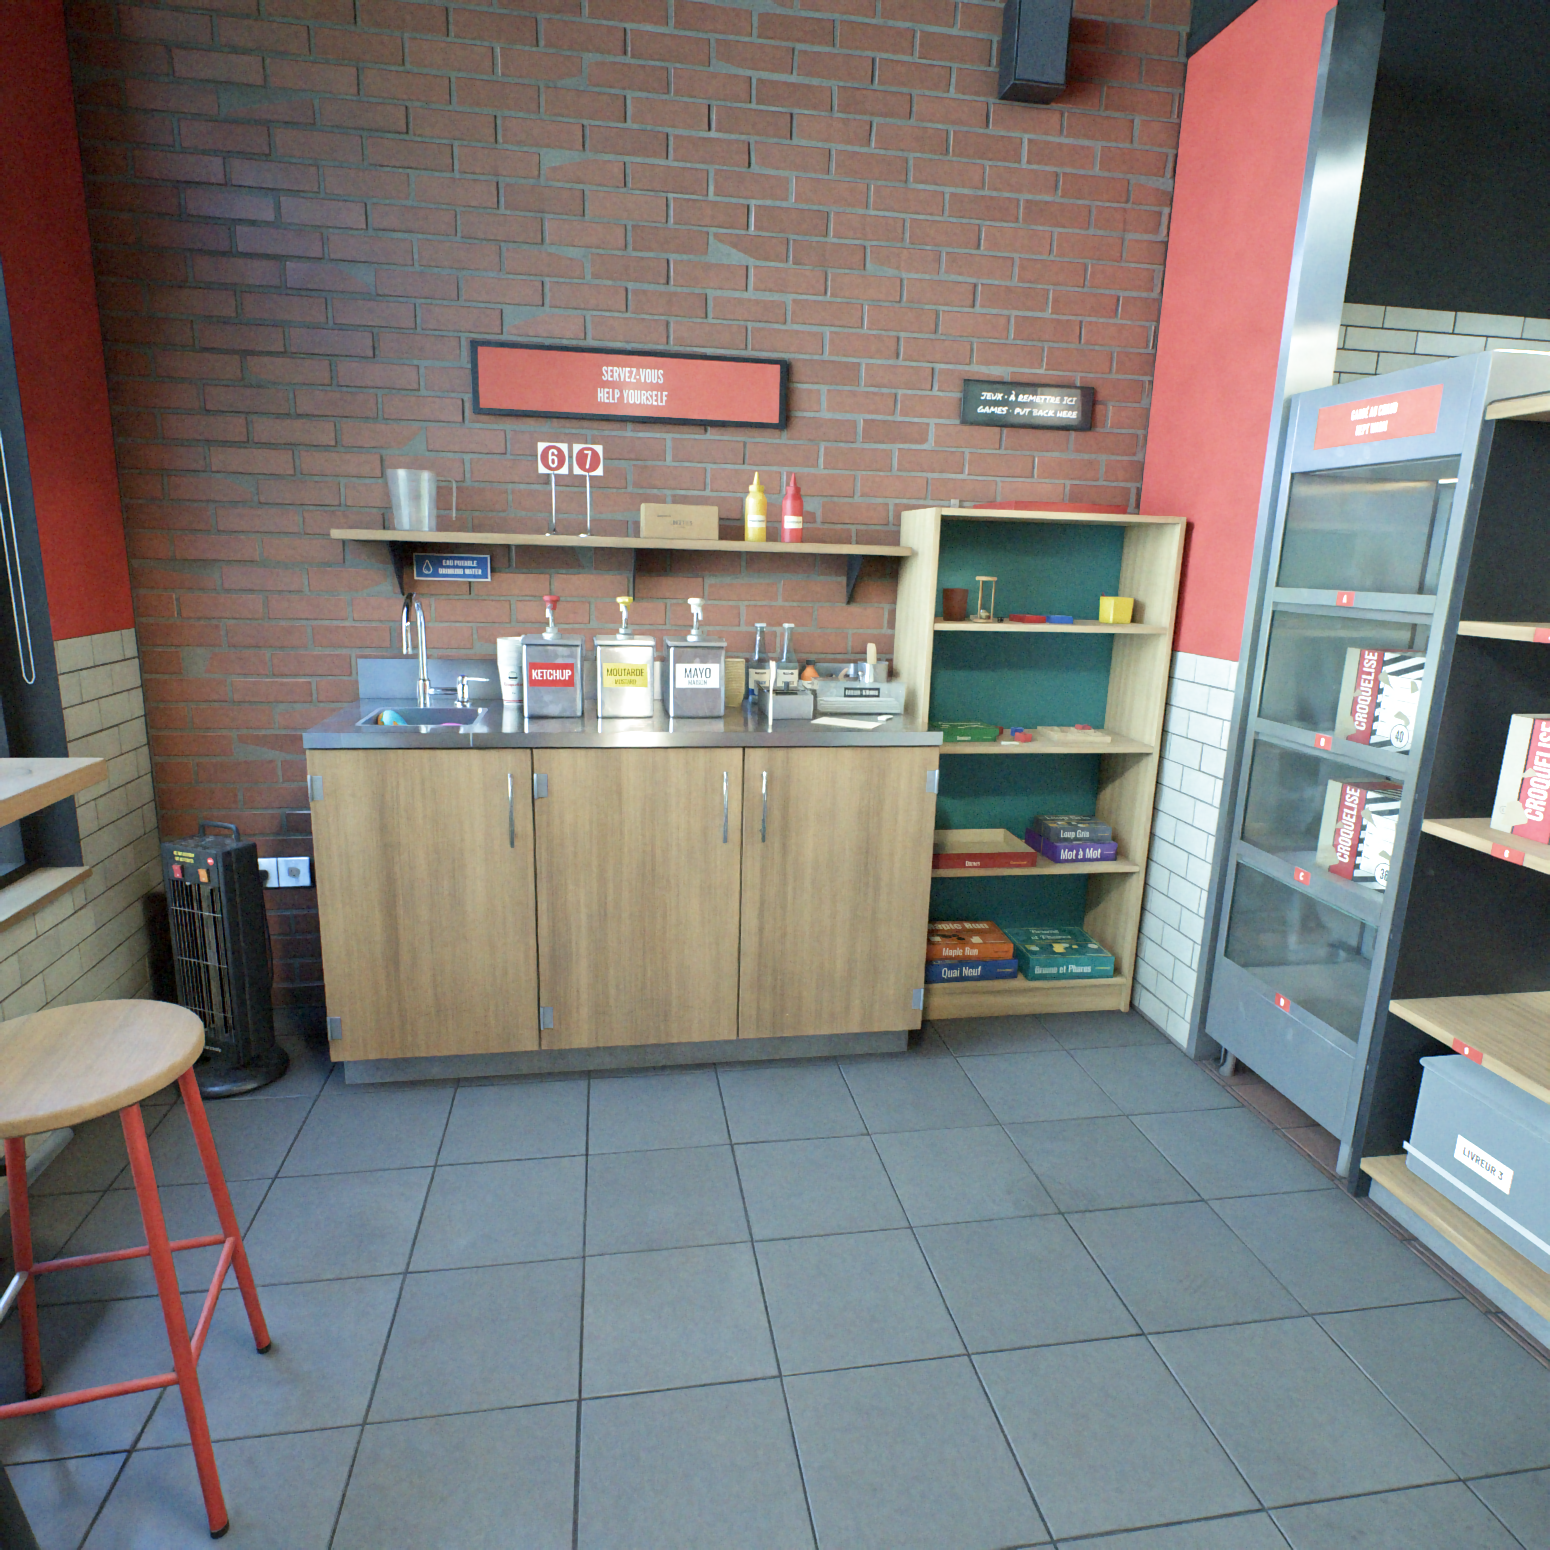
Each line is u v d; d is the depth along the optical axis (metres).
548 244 2.522
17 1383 1.565
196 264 2.400
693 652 2.467
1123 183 2.724
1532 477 1.807
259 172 2.380
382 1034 2.364
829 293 2.661
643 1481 1.430
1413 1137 2.050
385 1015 2.354
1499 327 3.004
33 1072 1.254
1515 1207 1.823
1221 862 2.569
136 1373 1.590
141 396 2.445
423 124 2.414
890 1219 2.013
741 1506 1.397
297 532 2.574
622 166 2.509
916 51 2.564
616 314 2.586
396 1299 1.762
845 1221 2.003
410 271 2.483
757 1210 2.028
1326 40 2.163
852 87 2.557
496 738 2.238
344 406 2.525
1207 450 2.608
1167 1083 2.574
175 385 2.451
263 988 2.435
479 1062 2.503
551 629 2.424
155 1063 1.280
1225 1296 1.826
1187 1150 2.281
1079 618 2.979
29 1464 1.429
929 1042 2.757
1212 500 2.588
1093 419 2.859
